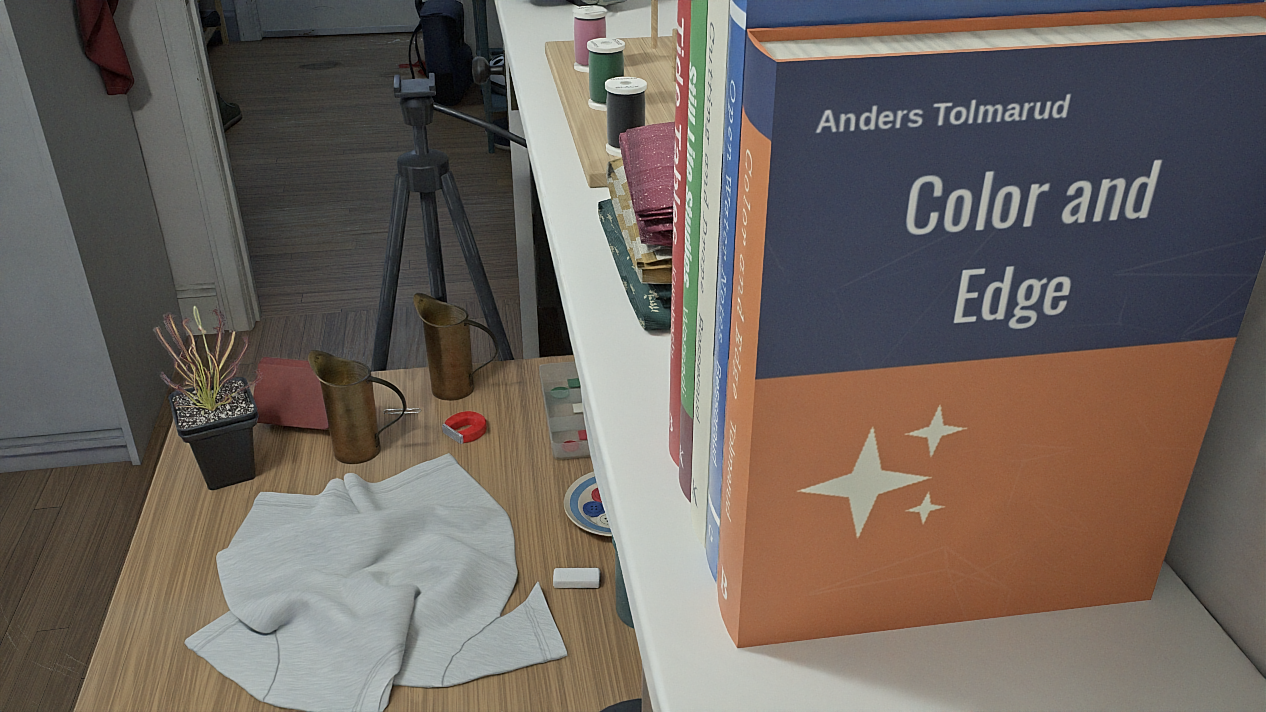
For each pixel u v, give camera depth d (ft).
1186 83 0.961
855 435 1.104
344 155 14.090
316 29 18.562
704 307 1.229
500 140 14.181
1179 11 1.025
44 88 7.280
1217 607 1.287
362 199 12.911
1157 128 0.979
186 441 4.169
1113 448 1.168
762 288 0.999
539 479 4.420
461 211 5.760
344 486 4.247
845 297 1.018
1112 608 1.289
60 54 7.631
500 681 3.534
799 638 1.242
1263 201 1.037
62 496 8.251
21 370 8.153
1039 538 1.220
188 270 9.978
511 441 4.640
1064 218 1.012
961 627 1.262
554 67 2.940
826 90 0.911
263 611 3.654
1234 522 1.245
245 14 18.234
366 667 3.519
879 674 1.203
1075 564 1.250
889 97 0.923
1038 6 1.011
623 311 1.888
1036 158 0.975
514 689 3.507
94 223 8.000
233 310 10.200
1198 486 1.301
